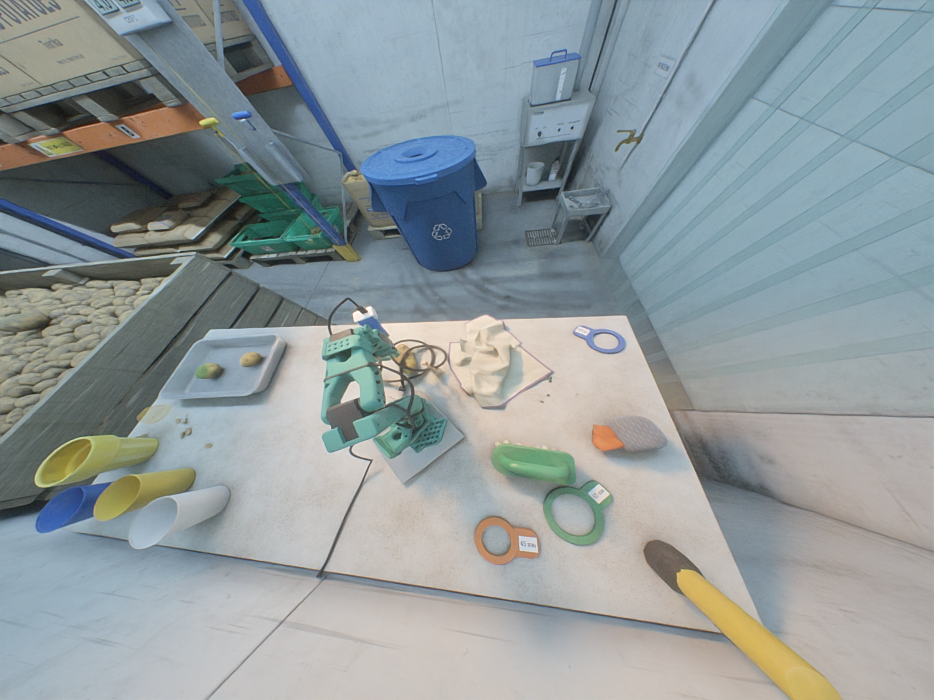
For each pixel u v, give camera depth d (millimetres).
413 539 329
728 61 757
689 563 254
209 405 505
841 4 588
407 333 533
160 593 298
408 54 1450
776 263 740
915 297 501
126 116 1114
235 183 1923
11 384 631
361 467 391
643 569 281
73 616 264
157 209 2042
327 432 185
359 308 335
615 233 1458
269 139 1154
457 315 1584
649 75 1114
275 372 528
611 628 266
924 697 208
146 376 651
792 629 270
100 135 1175
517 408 406
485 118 1763
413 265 1951
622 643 249
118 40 857
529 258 1788
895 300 525
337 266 2105
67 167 1905
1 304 908
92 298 827
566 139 1634
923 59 482
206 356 579
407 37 1383
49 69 932
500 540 314
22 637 240
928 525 435
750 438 732
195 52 870
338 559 329
